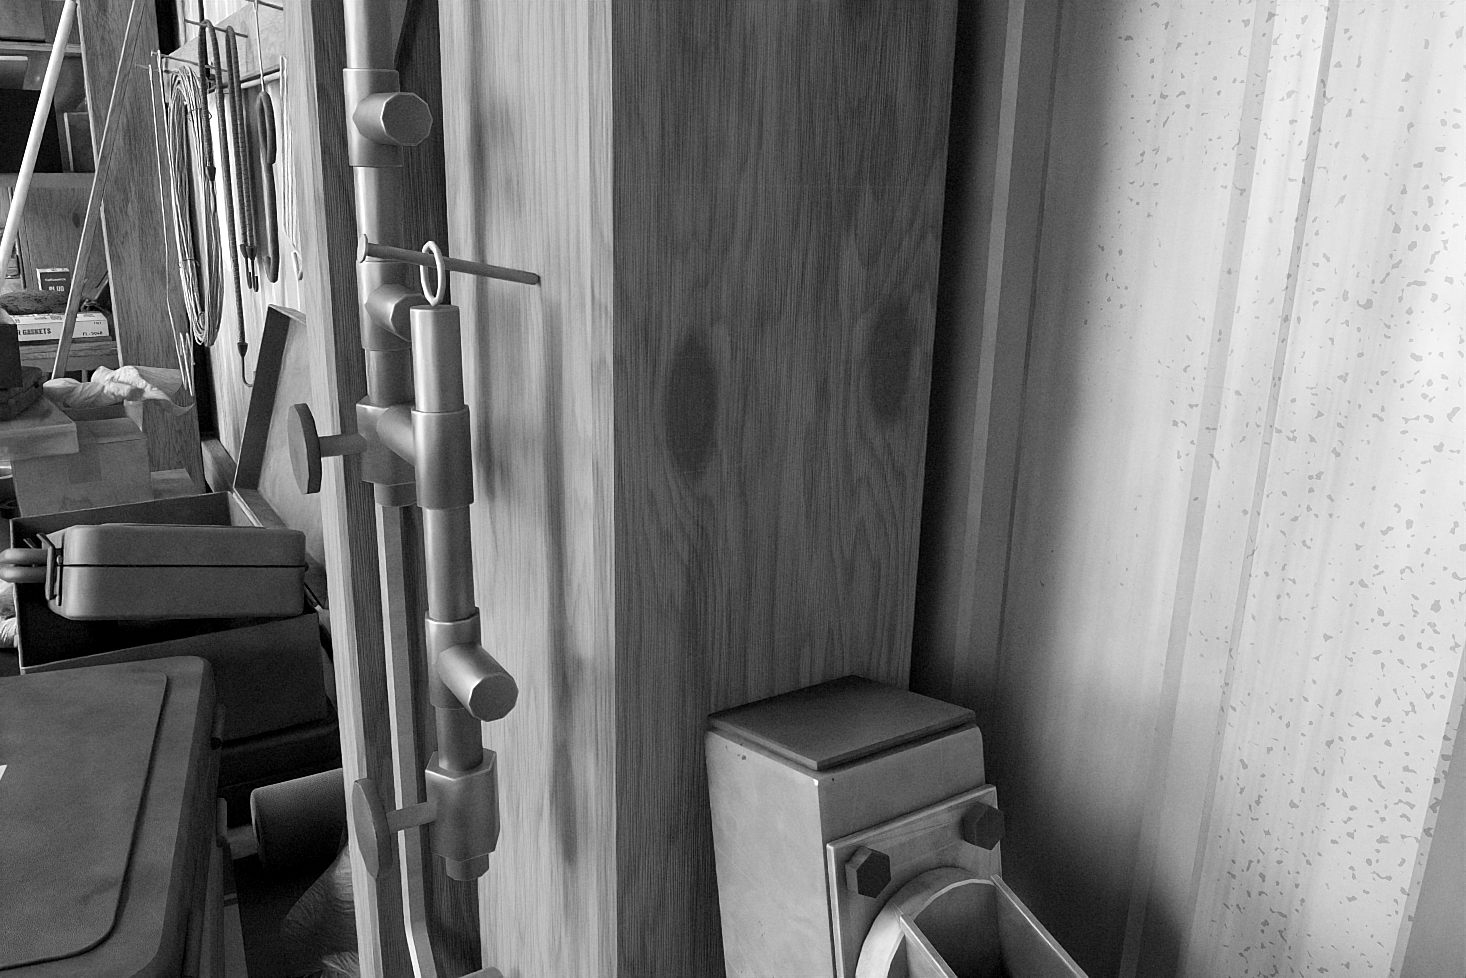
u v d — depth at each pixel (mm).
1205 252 352
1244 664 358
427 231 446
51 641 1247
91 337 2453
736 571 378
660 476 352
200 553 986
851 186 364
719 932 415
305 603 1103
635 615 360
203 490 2485
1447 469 298
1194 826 386
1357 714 328
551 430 368
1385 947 329
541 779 420
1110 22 371
